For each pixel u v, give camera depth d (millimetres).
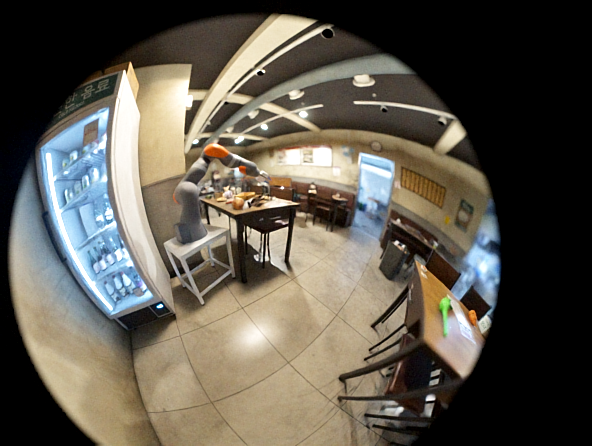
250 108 1128
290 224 1278
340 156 2048
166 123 483
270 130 2649
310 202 2613
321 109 966
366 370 265
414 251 1071
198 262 1484
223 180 5310
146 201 826
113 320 494
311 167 2963
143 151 537
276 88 548
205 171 775
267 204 1085
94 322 260
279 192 1364
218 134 2319
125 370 285
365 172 3884
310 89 482
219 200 1268
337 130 1596
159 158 686
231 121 1643
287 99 903
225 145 4208
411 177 705
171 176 863
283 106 1176
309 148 2615
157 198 886
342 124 1235
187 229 852
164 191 896
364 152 1436
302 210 3561
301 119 1557
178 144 710
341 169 2244
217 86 435
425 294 154
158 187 838
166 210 1001
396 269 969
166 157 723
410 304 244
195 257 1440
